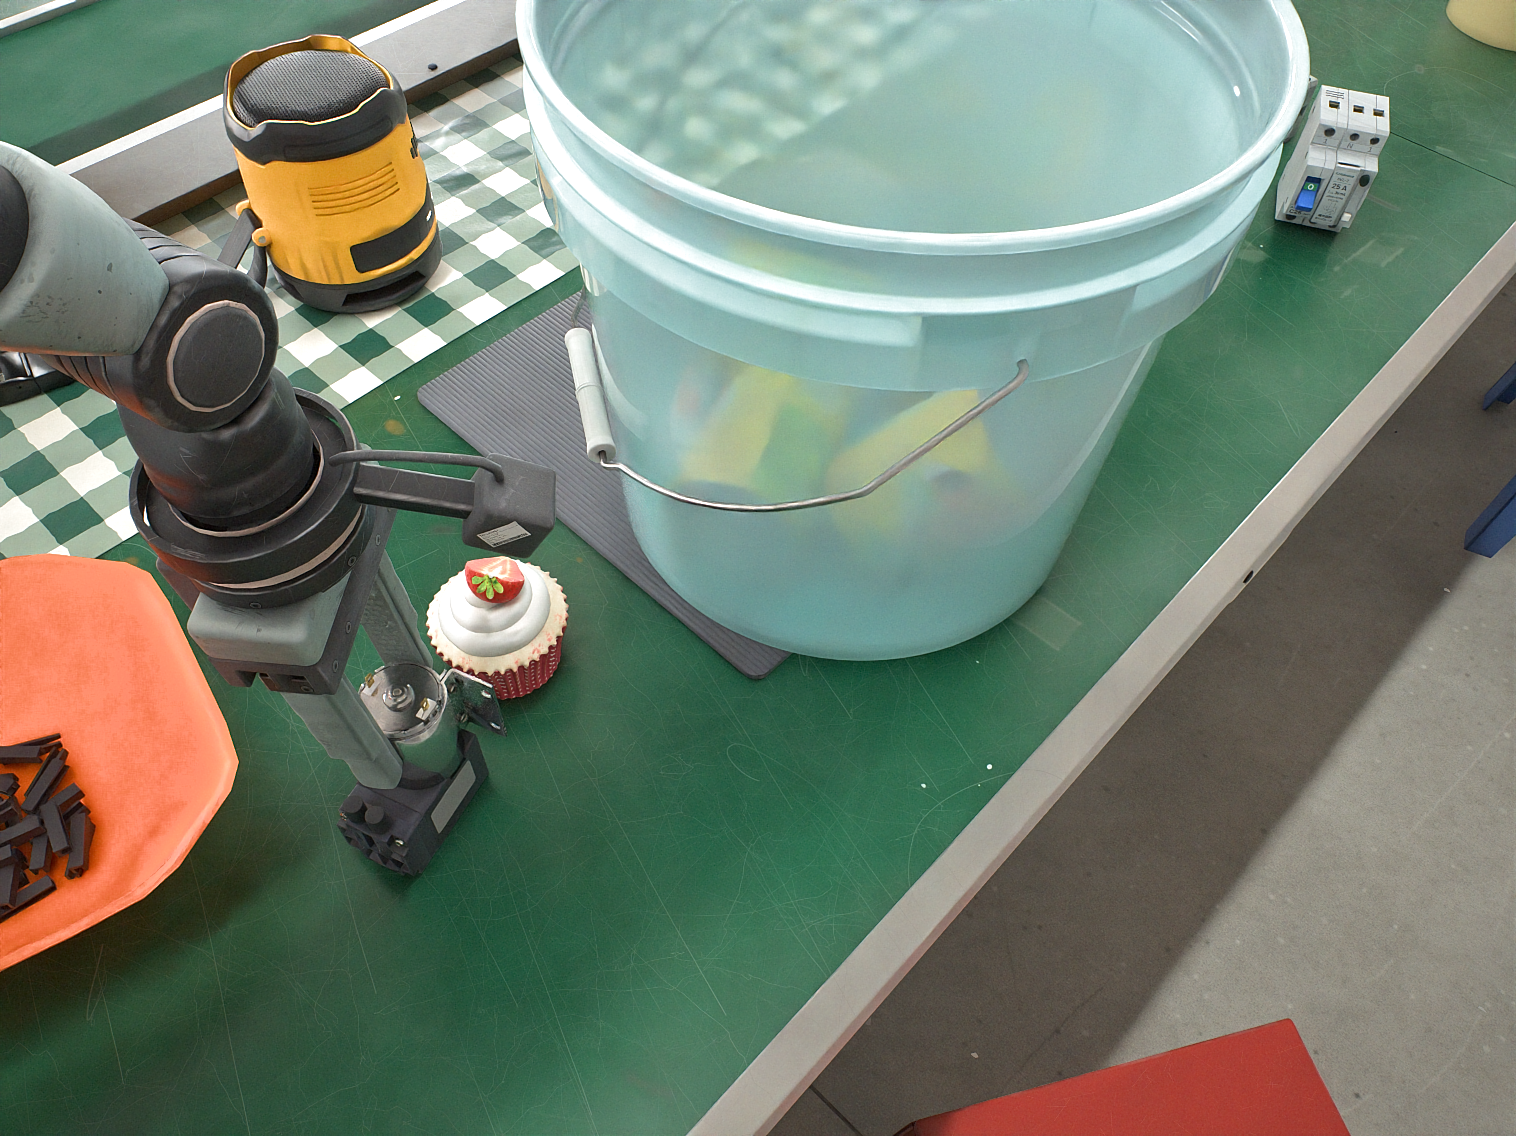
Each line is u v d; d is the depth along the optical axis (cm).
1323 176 79.0
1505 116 94.1
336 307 75.0
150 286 27.9
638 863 54.4
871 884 54.1
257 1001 50.3
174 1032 49.4
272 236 71.9
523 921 52.6
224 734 51.2
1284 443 71.7
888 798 56.7
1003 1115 75.2
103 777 55.6
